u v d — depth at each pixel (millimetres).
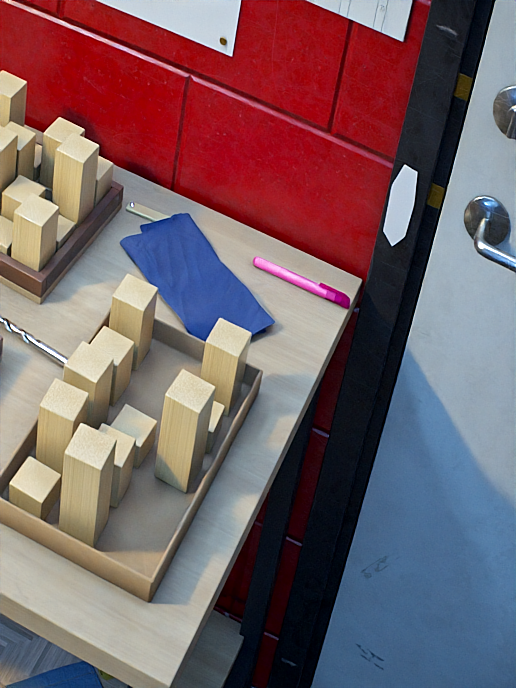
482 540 1914
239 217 1800
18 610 1318
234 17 1648
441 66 1556
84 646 1304
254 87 1690
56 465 1416
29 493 1363
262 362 1617
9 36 1797
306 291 1722
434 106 1586
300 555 2049
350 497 1972
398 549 1986
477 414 1807
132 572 1329
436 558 1966
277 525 1975
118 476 1387
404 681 2125
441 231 1688
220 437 1514
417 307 1760
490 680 2050
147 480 1449
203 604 1357
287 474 1916
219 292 1677
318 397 1861
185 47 1699
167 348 1595
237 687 2083
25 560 1348
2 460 1432
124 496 1428
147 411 1519
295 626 2134
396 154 1640
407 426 1865
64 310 1611
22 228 1579
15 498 1375
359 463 1932
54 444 1400
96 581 1349
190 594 1362
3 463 1430
